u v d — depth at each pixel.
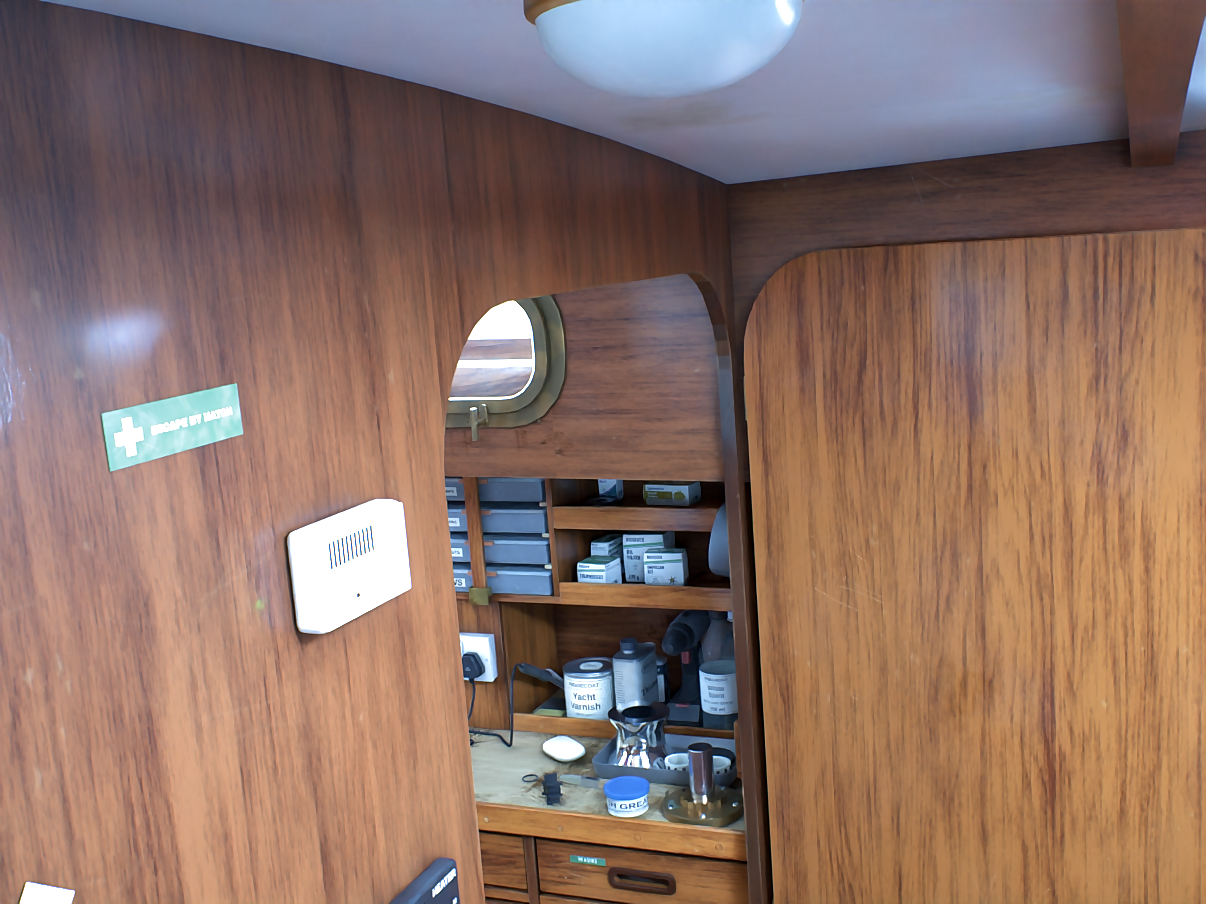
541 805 2.129
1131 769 1.471
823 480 1.700
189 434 0.762
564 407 1.929
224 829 0.791
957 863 1.658
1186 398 1.356
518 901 2.170
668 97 0.627
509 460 1.989
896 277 1.572
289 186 0.853
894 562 1.645
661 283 1.822
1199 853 1.432
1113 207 1.508
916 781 1.680
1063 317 1.434
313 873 0.876
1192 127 1.430
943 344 1.543
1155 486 1.395
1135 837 1.482
